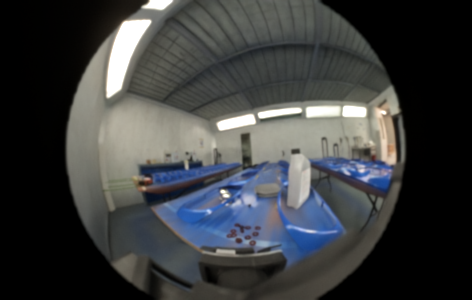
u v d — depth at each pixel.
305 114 2.536
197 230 0.239
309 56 0.759
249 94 2.165
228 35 0.643
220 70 1.312
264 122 3.219
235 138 3.719
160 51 0.591
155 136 1.901
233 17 0.365
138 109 1.399
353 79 0.607
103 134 0.610
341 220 0.500
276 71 1.324
